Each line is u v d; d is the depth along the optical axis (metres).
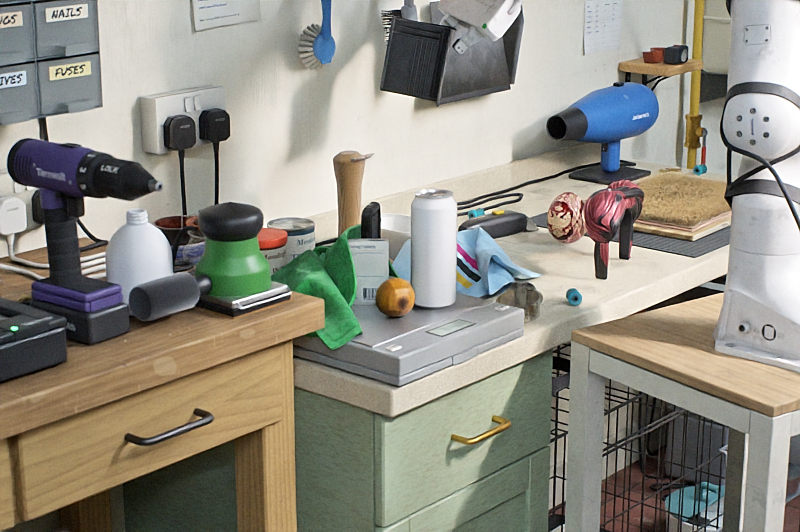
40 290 1.909
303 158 2.738
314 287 2.198
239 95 2.594
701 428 3.616
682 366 2.149
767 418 2.012
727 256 2.724
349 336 2.121
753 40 2.098
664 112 3.643
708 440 3.610
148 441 1.841
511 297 2.377
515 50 3.048
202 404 1.946
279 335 2.002
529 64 3.200
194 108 2.466
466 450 2.263
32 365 1.769
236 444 2.099
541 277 2.577
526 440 2.379
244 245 1.998
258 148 2.650
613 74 3.447
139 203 2.469
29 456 1.751
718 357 2.184
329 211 2.804
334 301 2.172
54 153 1.852
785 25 2.085
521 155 3.238
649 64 3.416
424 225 2.210
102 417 1.824
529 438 2.384
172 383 1.900
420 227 2.215
